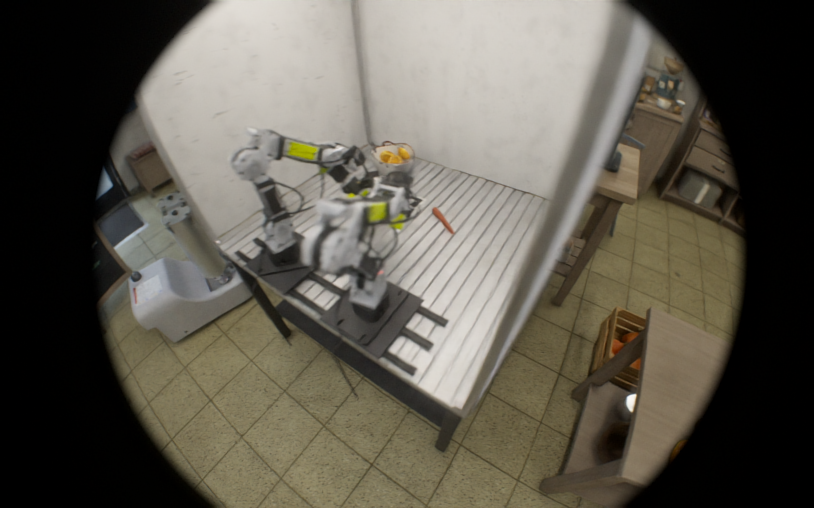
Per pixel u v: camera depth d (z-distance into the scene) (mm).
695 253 2159
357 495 1129
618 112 185
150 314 1386
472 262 1025
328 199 542
